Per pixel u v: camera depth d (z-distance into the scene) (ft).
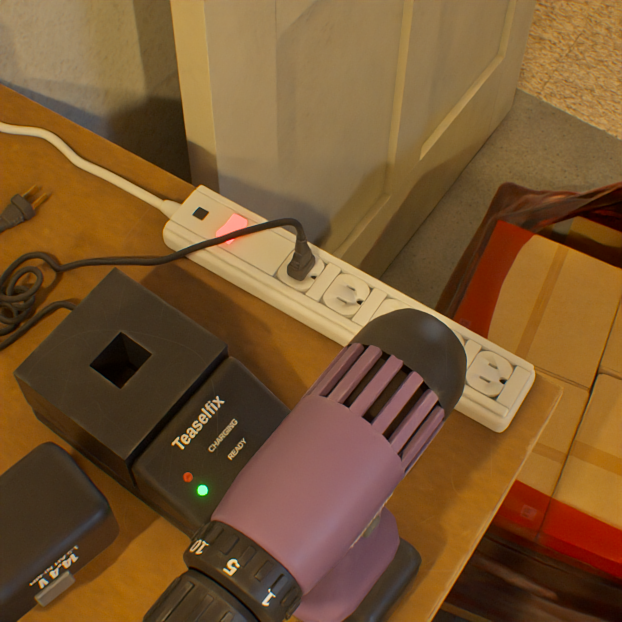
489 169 6.571
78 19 3.421
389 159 5.226
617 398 4.080
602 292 4.344
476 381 2.445
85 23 3.469
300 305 2.566
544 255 4.433
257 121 3.612
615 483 3.891
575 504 3.847
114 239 2.748
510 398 2.424
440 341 1.700
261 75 3.450
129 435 2.208
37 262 2.707
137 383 2.271
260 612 1.509
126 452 2.188
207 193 2.707
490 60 5.947
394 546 2.102
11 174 2.855
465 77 5.686
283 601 1.520
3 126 2.915
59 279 2.682
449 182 6.378
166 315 2.359
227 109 3.370
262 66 3.421
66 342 2.318
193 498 2.223
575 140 6.717
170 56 4.096
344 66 4.142
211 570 1.507
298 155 4.217
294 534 1.529
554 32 7.234
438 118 5.643
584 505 3.845
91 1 3.433
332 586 2.022
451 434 2.483
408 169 5.487
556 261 4.419
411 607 2.267
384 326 1.714
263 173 3.891
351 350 1.705
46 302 2.646
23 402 2.500
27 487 2.037
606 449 3.963
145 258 2.719
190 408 2.269
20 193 2.822
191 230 2.647
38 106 2.985
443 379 1.683
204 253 2.640
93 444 2.264
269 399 2.340
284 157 4.105
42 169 2.865
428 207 6.247
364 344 1.700
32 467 2.060
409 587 2.203
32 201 2.808
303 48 3.728
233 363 2.328
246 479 1.589
